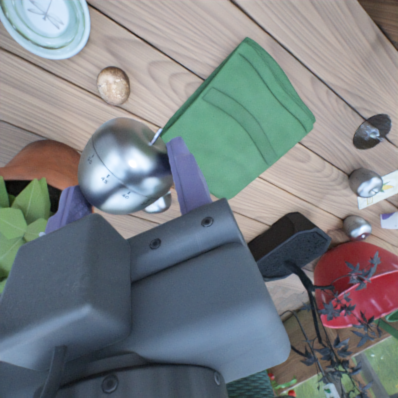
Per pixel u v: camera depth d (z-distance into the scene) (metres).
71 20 0.323
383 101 0.491
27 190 0.281
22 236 0.277
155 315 0.079
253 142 0.473
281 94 0.428
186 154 0.158
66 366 0.078
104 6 0.328
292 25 0.381
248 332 0.071
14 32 0.311
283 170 0.554
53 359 0.068
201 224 0.096
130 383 0.066
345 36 0.404
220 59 0.392
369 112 0.501
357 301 0.833
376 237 0.792
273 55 0.403
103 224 0.087
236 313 0.071
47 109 0.392
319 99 0.464
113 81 0.355
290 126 0.468
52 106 0.391
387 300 0.795
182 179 0.138
